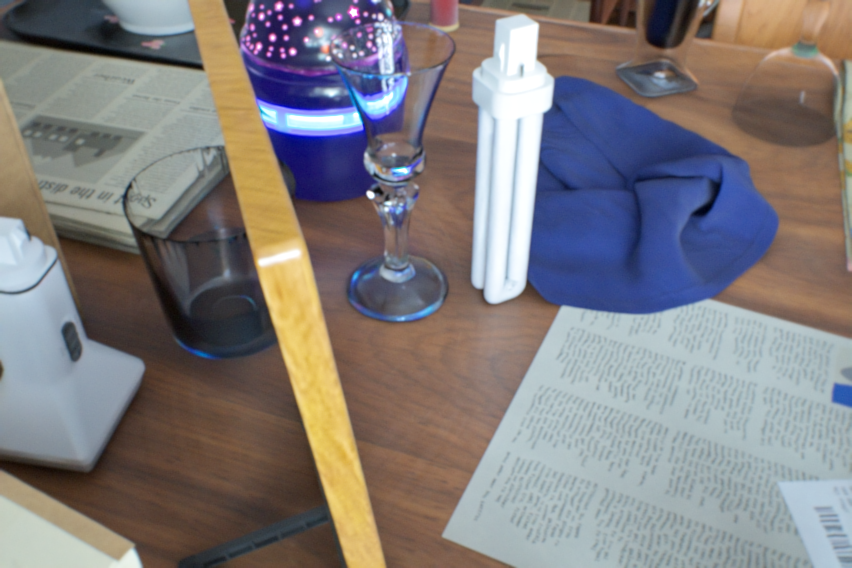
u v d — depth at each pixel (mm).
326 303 520
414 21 837
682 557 386
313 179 583
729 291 528
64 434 406
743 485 416
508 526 399
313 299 183
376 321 507
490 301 514
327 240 568
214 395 462
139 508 407
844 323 505
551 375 473
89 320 508
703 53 782
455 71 755
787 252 557
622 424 446
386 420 449
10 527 227
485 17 844
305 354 193
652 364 479
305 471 424
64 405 405
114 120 648
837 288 530
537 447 434
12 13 822
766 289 529
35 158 607
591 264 546
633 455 430
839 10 860
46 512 230
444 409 455
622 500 410
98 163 602
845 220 583
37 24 826
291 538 395
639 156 643
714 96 719
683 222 542
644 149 650
